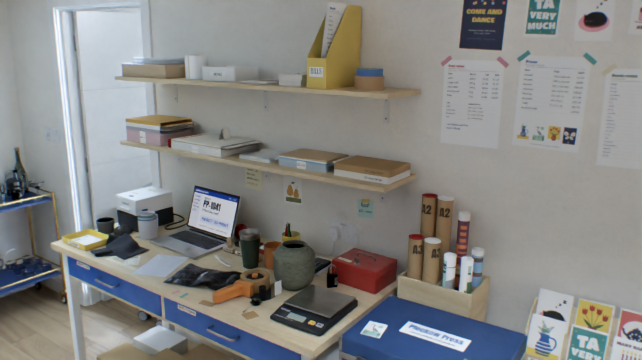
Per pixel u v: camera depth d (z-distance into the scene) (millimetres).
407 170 1971
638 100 1550
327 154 2139
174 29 2643
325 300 1829
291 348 1649
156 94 2822
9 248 3829
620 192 1627
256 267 2189
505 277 1898
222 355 2732
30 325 3447
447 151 1933
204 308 1863
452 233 1985
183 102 2710
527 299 1866
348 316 1802
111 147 3627
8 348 3180
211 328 1915
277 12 2254
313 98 2233
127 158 3741
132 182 3804
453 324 1636
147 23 2730
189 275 2085
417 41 1916
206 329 1933
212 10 2469
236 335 1841
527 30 1692
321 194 2309
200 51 2567
